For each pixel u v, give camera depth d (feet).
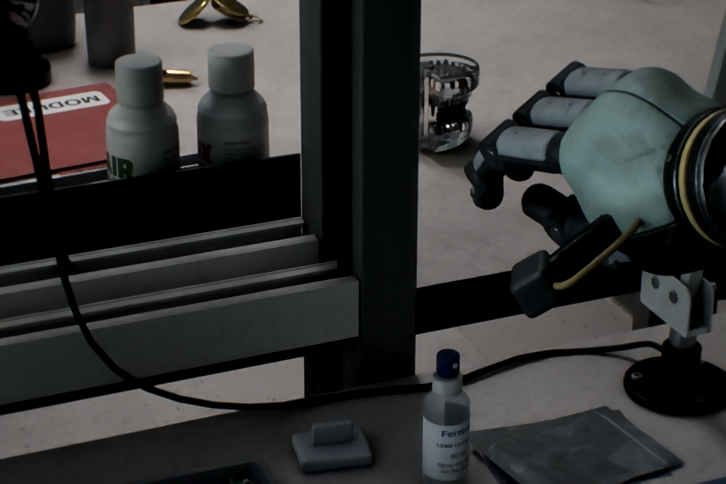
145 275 4.834
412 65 4.553
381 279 4.773
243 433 4.644
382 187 4.662
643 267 2.654
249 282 4.761
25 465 4.506
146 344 4.584
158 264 4.859
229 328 4.659
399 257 4.767
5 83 6.834
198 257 4.898
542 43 7.399
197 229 5.274
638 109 2.530
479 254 5.601
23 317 4.582
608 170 2.551
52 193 4.711
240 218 5.312
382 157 4.626
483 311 5.774
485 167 2.823
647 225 2.529
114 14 7.024
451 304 5.456
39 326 4.608
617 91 2.576
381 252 4.740
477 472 4.477
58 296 4.761
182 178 5.191
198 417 9.958
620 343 5.080
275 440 4.613
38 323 4.567
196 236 5.003
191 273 4.885
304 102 4.942
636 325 9.345
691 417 4.716
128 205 5.163
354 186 4.682
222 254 4.916
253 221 5.331
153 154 5.181
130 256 4.955
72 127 6.520
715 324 5.183
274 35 7.490
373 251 4.729
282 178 5.309
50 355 4.493
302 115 4.975
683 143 2.452
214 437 4.626
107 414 9.987
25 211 5.055
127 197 5.152
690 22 7.644
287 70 7.107
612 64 7.170
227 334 4.664
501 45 7.377
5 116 6.618
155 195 5.182
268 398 10.145
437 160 6.281
